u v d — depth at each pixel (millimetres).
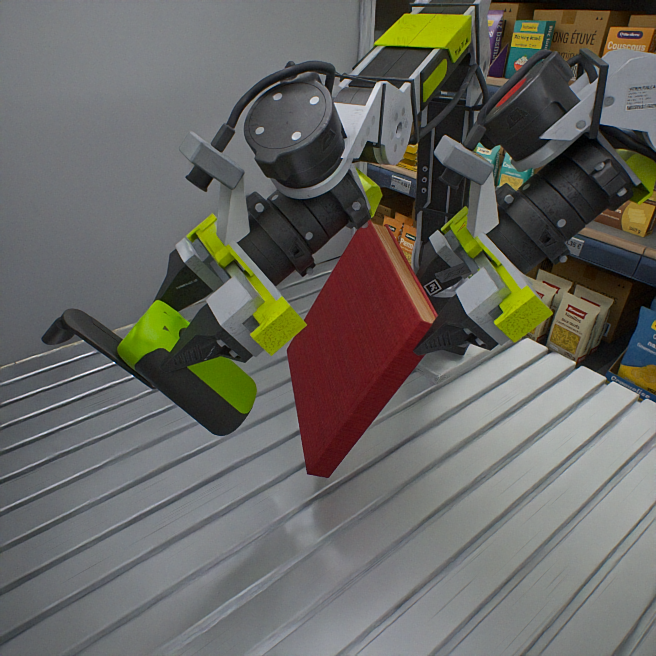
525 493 571
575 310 1746
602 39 1604
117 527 531
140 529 526
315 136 307
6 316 731
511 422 667
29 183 675
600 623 450
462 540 519
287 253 370
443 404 696
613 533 527
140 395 709
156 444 628
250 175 878
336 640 436
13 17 591
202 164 325
